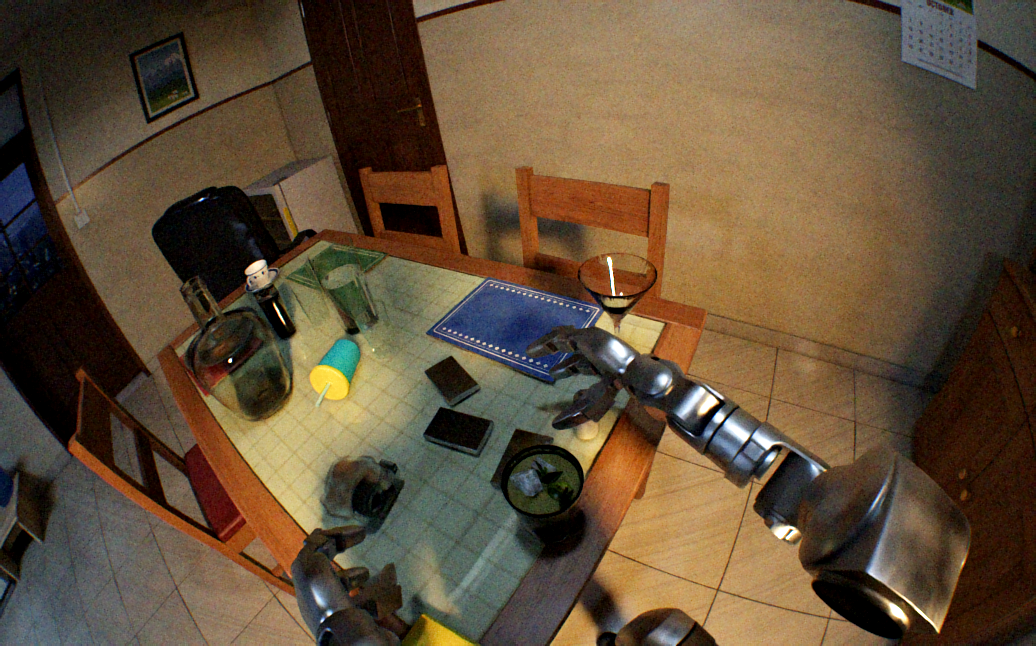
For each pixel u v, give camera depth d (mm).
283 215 1933
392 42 1694
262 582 1017
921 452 875
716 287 1611
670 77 1201
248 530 809
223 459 596
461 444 576
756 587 856
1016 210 569
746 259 1455
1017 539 229
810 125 1014
